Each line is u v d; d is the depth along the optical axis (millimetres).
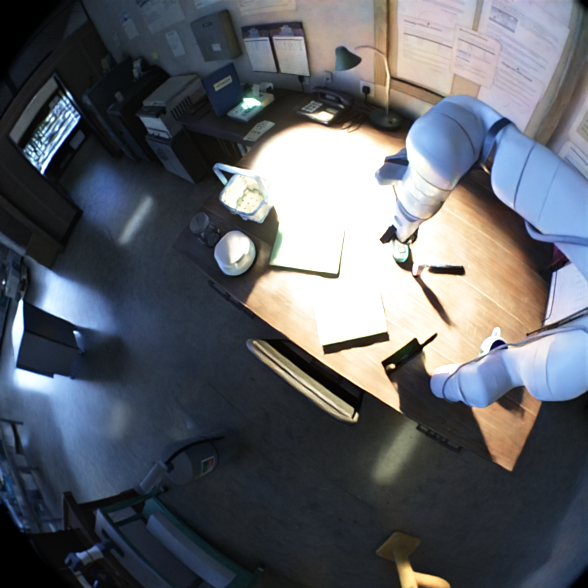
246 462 1355
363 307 780
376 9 576
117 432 1456
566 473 902
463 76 667
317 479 1287
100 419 1499
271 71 1199
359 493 1229
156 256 1911
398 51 743
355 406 776
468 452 1211
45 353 1216
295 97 1251
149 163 2398
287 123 1109
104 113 1586
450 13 439
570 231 115
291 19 804
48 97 1692
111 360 1665
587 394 1086
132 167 2465
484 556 838
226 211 970
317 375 849
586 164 500
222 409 1478
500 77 550
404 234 437
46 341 1210
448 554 937
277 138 1077
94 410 1529
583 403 1075
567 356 183
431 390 689
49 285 2156
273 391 1488
